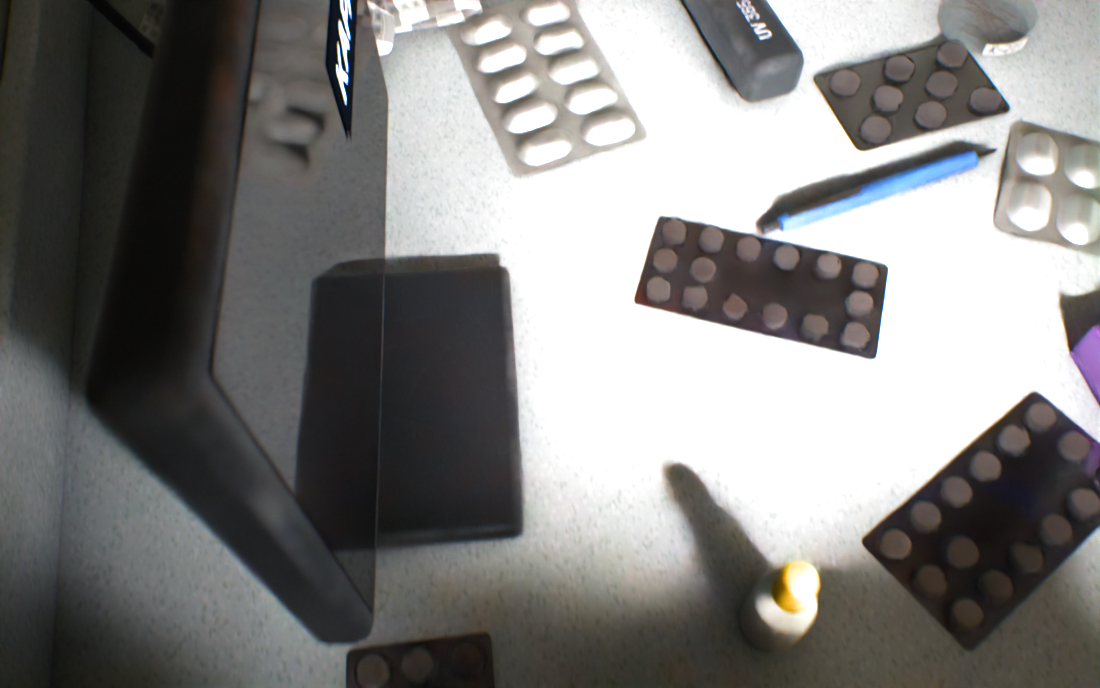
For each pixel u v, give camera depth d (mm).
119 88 540
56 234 454
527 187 498
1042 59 541
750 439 419
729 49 514
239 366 178
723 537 396
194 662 373
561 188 497
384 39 526
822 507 402
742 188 495
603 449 418
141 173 178
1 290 395
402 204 493
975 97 517
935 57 539
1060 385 432
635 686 366
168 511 406
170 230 170
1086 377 431
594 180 500
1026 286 460
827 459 414
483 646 374
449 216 488
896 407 427
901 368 437
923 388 432
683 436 421
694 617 379
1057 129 513
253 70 203
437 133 519
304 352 231
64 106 495
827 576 387
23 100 452
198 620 381
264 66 212
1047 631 374
